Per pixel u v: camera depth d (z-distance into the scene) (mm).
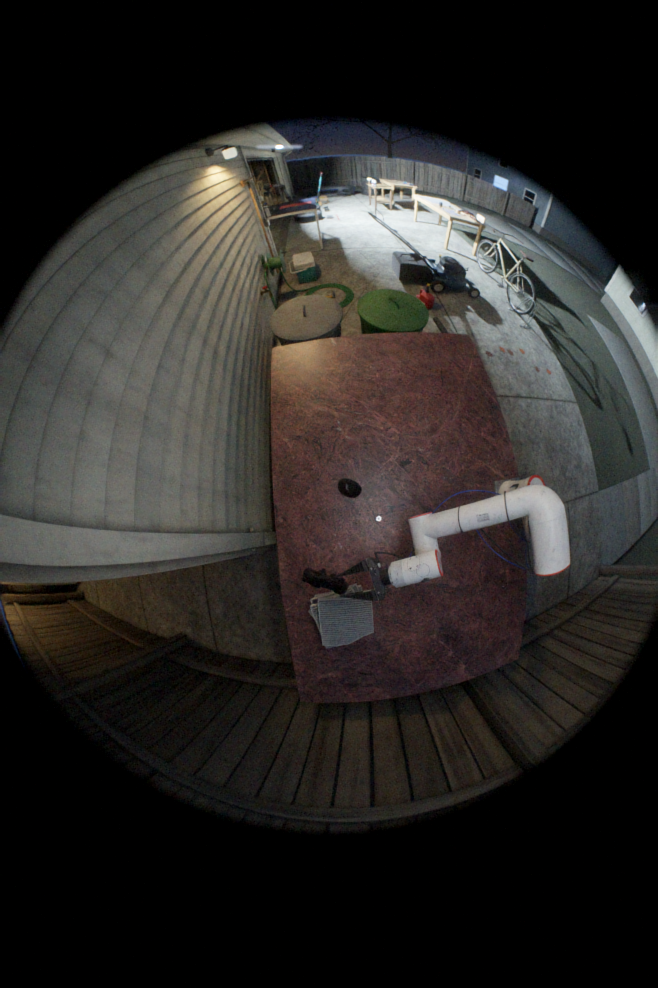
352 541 982
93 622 1428
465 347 1112
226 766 379
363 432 1070
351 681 840
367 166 3016
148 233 339
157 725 504
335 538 991
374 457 1042
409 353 1133
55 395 250
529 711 414
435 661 816
